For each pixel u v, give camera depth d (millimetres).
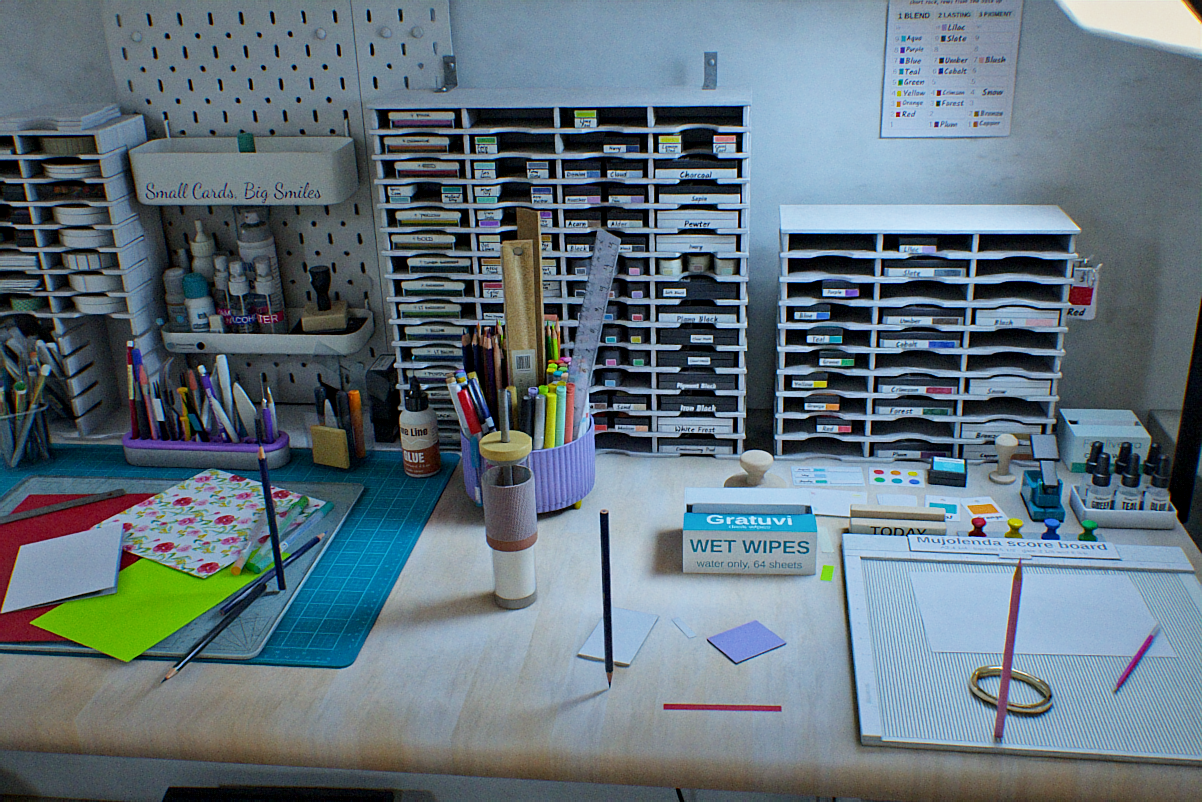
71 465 1513
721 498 1282
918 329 1406
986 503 1360
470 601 1200
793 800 1878
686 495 1291
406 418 1425
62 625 1163
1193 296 1506
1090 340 1543
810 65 1449
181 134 1547
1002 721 967
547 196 1383
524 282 1231
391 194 1403
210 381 1431
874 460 1462
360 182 1545
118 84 1530
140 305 1525
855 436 1456
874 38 1428
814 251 1378
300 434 1582
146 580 1238
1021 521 1272
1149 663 1061
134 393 1506
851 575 1202
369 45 1476
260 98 1516
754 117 1480
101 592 1216
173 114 1537
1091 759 959
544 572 1248
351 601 1200
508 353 1289
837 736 994
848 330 1468
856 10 1418
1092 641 1094
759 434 1550
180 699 1064
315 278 1530
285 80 1504
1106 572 1203
